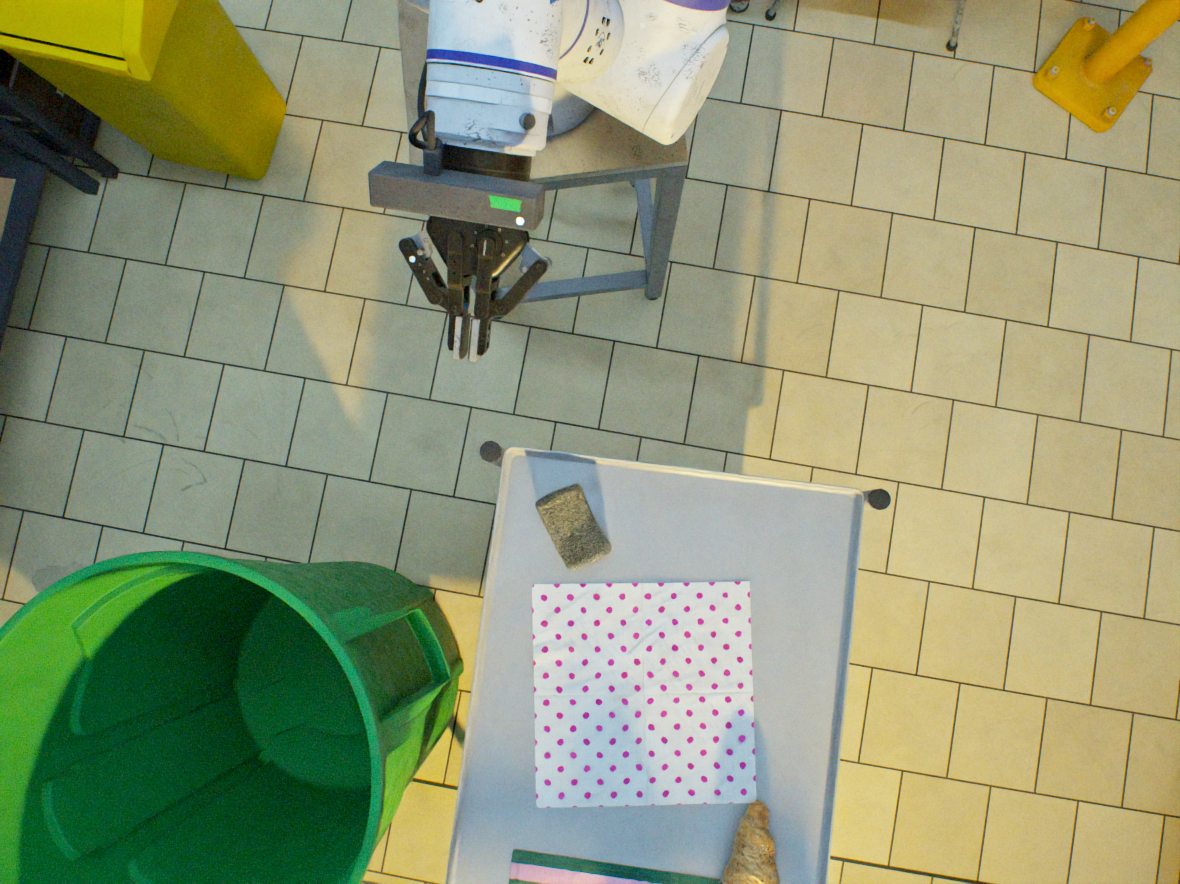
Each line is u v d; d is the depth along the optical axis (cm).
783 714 94.4
